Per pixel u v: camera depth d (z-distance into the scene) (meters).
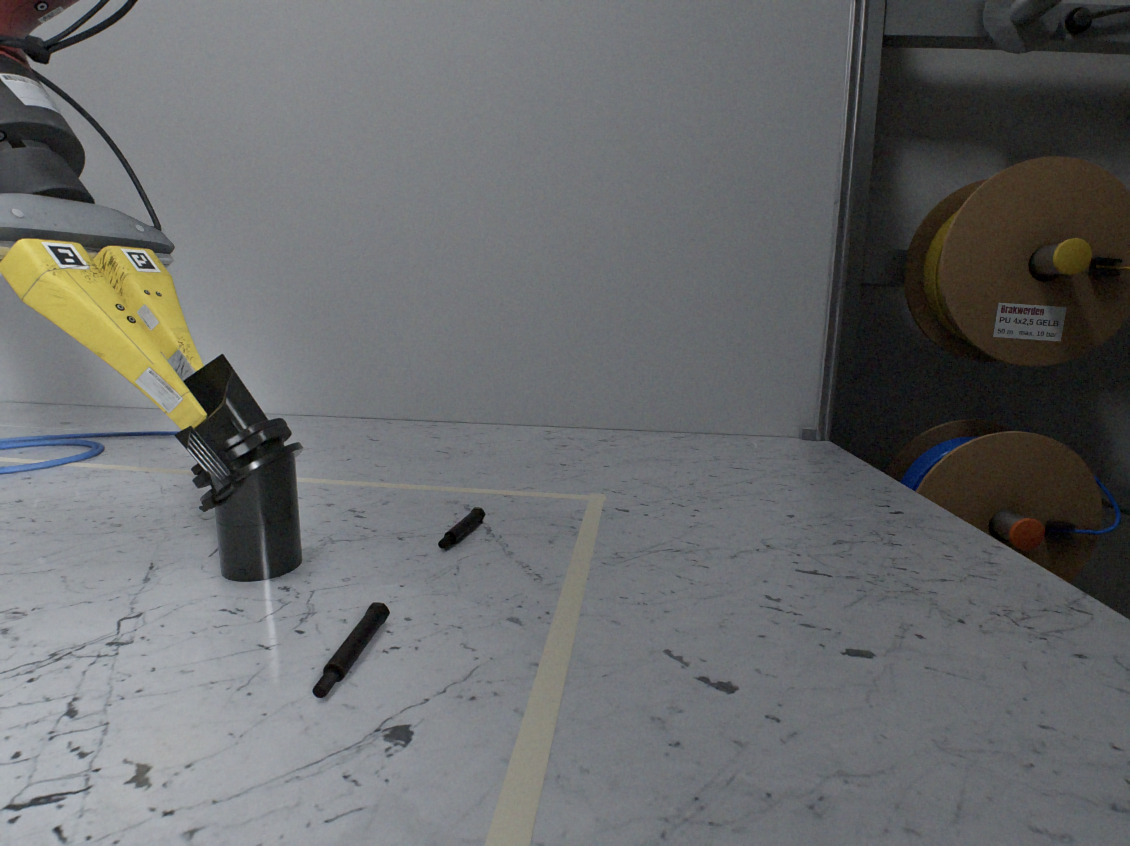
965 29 0.853
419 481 0.536
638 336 0.812
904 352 1.030
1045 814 0.171
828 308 0.760
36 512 0.416
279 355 0.877
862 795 0.180
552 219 0.796
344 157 0.813
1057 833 0.164
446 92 0.782
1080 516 0.826
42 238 0.300
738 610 0.304
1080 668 0.251
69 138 0.328
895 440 1.059
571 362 0.829
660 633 0.279
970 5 0.846
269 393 0.890
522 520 0.437
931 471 0.840
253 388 0.892
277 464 0.319
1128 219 0.750
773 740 0.205
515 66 0.766
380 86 0.790
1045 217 0.762
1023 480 0.826
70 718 0.202
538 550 0.379
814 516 0.463
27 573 0.316
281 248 0.847
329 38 0.785
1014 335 0.793
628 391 0.827
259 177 0.831
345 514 0.438
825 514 0.469
